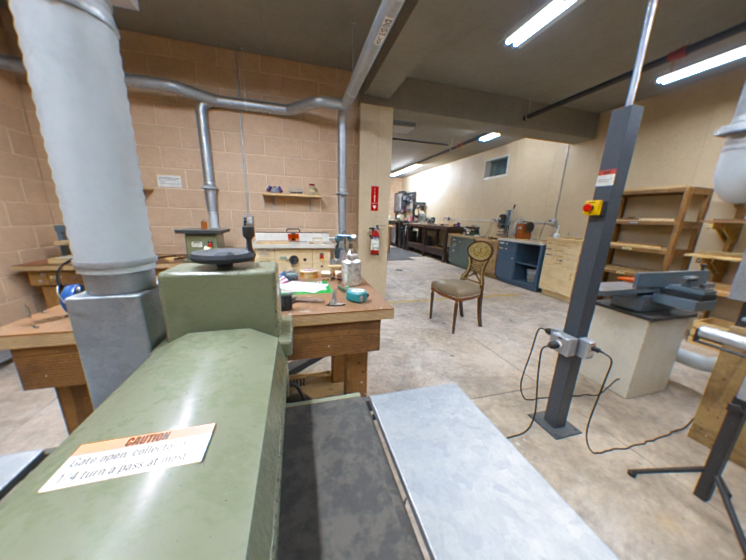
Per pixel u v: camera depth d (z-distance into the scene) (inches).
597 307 79.32
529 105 139.79
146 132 104.49
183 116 106.42
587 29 88.26
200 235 99.12
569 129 152.43
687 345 107.66
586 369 83.07
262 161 117.77
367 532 13.76
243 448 10.40
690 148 120.69
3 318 84.71
